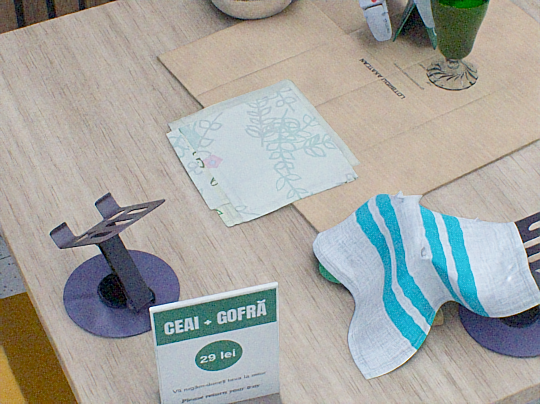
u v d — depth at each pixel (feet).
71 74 4.945
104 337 4.063
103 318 4.106
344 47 5.013
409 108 4.765
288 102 4.745
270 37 5.060
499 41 5.032
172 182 4.534
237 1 5.031
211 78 4.895
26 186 4.530
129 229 4.382
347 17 5.143
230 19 5.164
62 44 5.072
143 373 3.965
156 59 4.998
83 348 4.034
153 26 5.141
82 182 4.540
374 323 3.969
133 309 4.085
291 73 4.909
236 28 5.102
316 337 4.055
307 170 4.514
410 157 4.587
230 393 3.833
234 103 4.766
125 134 4.707
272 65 4.943
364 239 4.090
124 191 4.507
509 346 4.007
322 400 3.888
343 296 4.168
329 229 4.325
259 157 4.555
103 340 4.055
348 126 4.701
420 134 4.668
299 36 5.062
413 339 3.950
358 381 3.935
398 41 5.035
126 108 4.805
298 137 4.623
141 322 4.094
